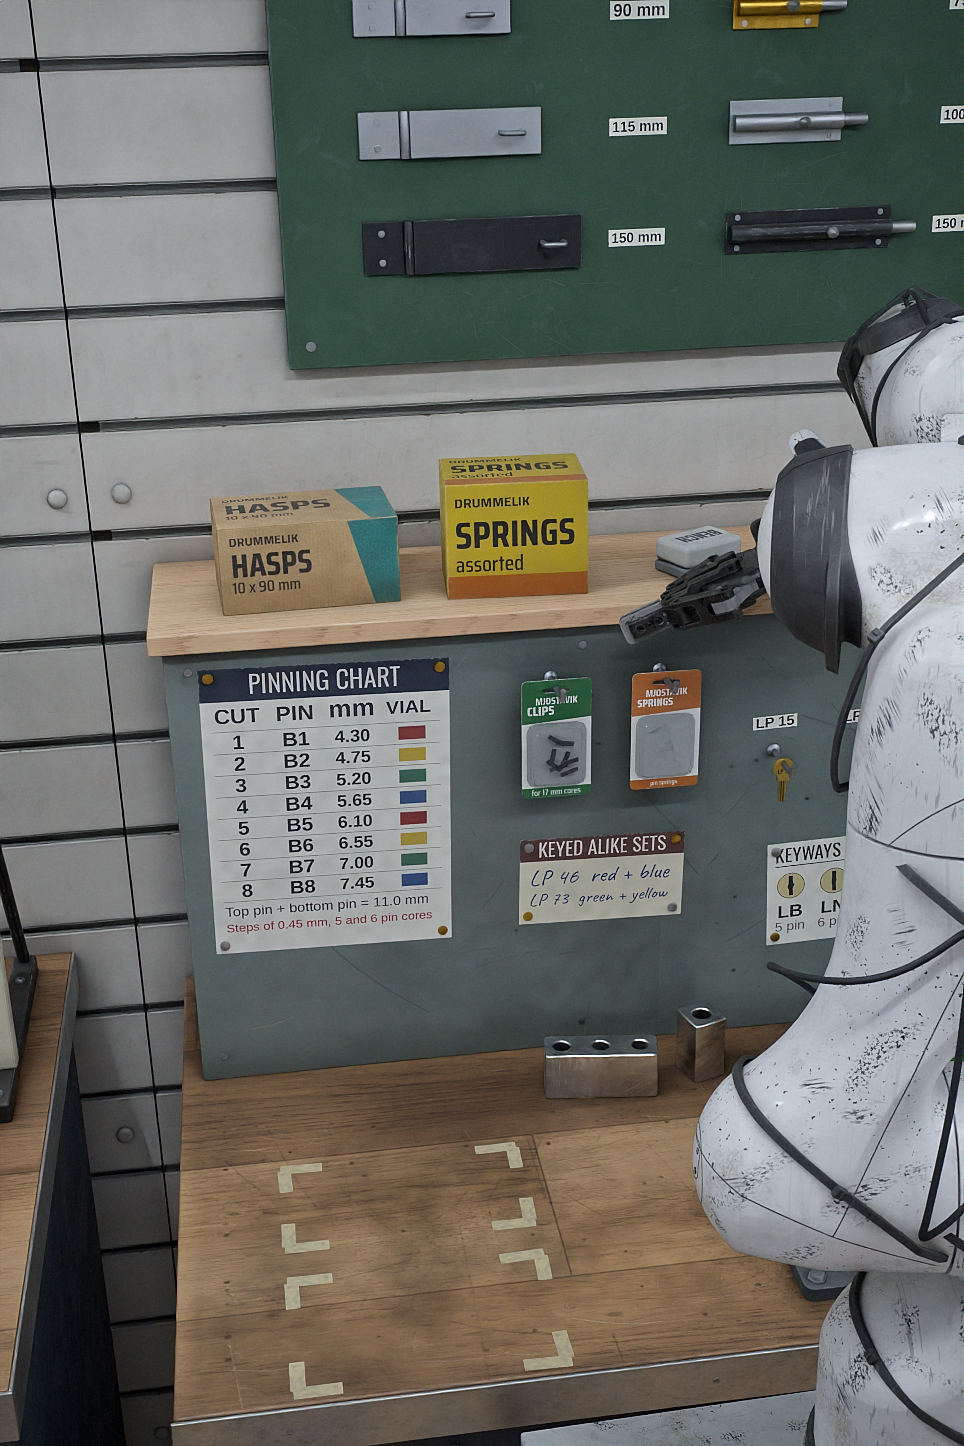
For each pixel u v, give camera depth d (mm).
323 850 1522
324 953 1563
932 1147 876
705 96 1492
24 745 1662
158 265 1500
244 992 1567
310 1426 1236
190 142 1465
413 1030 1607
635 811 1552
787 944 1628
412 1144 1503
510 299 1535
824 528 883
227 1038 1583
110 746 1663
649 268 1541
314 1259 1370
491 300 1533
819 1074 882
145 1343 1942
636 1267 1353
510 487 1447
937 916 835
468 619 1446
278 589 1456
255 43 1443
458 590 1478
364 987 1582
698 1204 1421
